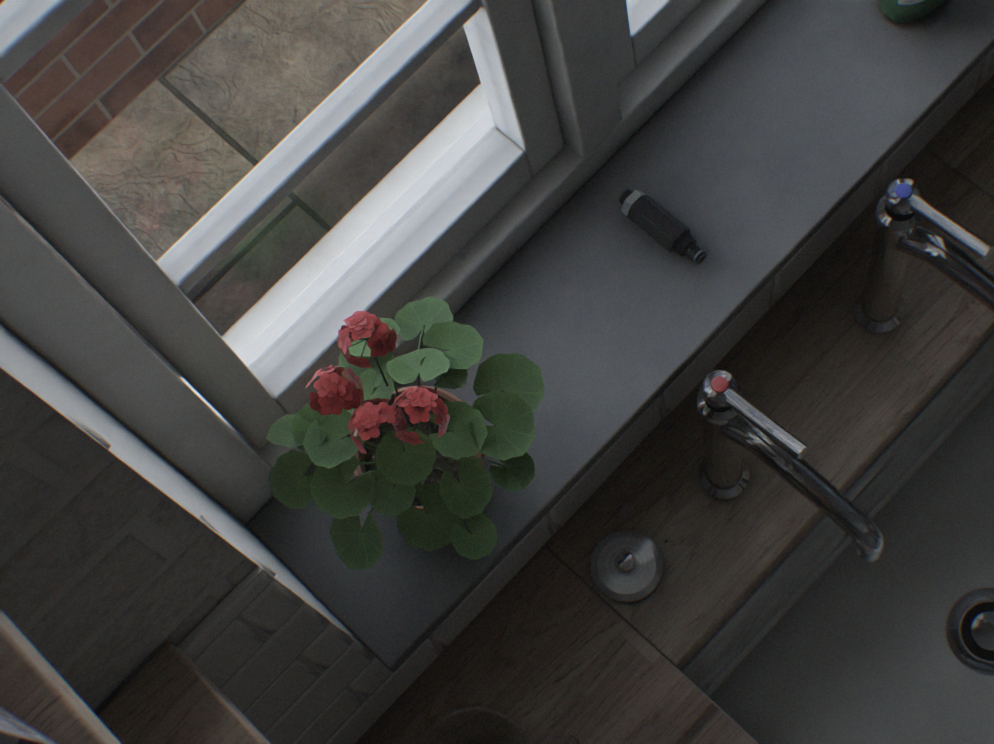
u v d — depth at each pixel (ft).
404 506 3.929
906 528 5.668
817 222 4.549
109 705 3.261
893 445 5.099
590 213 4.651
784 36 4.752
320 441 3.951
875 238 4.540
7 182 2.876
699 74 4.750
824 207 4.559
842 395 5.012
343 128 3.655
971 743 5.405
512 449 3.954
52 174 2.956
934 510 5.676
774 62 4.729
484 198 4.412
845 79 4.680
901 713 5.467
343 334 3.723
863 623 5.582
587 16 3.996
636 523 4.968
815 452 4.964
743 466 4.948
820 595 5.633
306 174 3.667
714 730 4.734
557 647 4.876
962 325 5.033
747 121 4.679
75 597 2.871
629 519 4.975
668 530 4.947
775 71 4.719
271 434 4.045
